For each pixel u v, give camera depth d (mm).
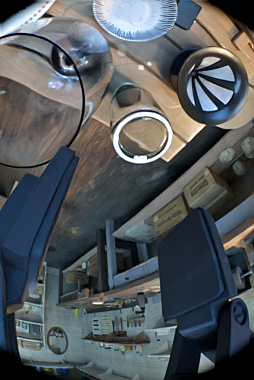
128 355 1647
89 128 1278
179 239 70
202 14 156
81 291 1776
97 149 1422
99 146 1403
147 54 216
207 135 1389
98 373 1614
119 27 175
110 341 1916
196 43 198
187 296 51
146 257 2127
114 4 148
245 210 840
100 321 2438
